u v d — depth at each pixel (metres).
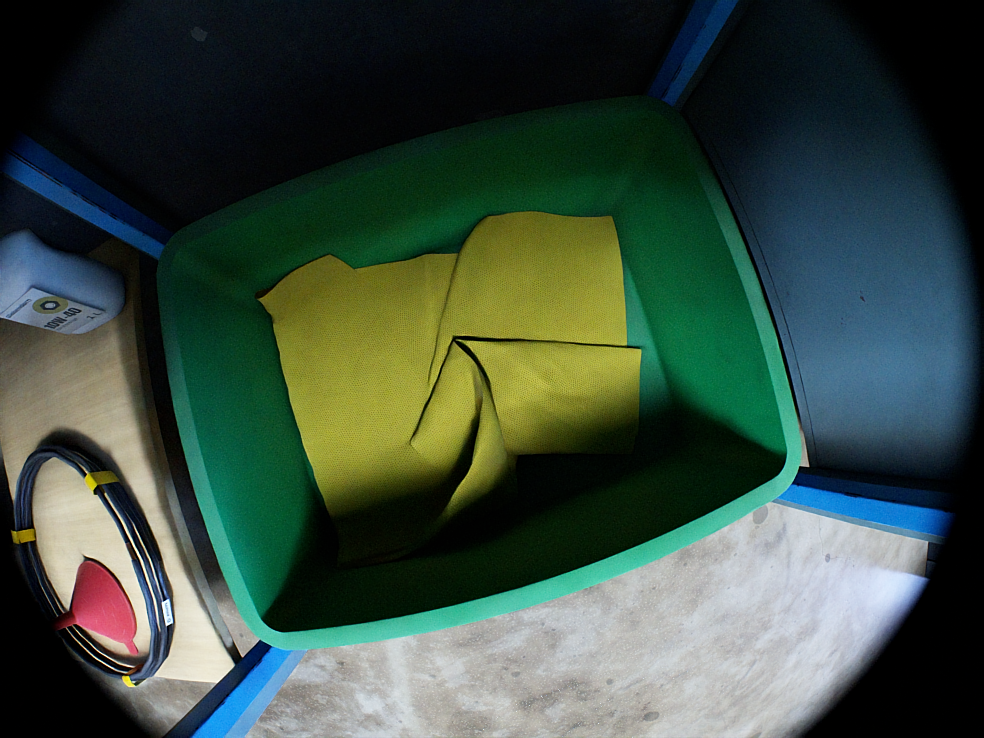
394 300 0.434
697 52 0.264
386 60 0.375
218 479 0.262
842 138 0.268
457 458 0.402
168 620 0.332
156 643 0.315
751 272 0.270
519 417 0.410
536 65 0.443
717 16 0.219
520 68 0.443
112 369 0.392
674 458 0.394
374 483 0.408
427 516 0.400
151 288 0.589
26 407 0.383
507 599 0.243
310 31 0.303
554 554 0.279
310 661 0.517
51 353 0.394
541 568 0.263
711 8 0.213
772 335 0.265
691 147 0.282
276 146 0.446
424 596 0.265
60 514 0.366
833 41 0.220
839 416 0.372
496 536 0.350
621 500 0.338
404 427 0.416
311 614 0.264
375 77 0.395
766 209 0.419
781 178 0.375
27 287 0.250
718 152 0.467
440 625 0.240
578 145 0.318
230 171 0.452
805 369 0.423
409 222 0.366
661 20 0.384
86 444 0.380
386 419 0.418
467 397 0.405
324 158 0.507
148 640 0.349
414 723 0.504
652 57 0.457
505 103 0.507
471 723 0.505
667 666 0.517
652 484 0.348
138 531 0.354
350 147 0.504
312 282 0.410
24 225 0.313
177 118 0.329
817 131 0.295
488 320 0.430
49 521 0.363
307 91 0.379
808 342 0.409
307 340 0.427
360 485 0.407
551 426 0.412
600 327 0.432
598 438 0.410
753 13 0.294
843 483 0.241
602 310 0.434
